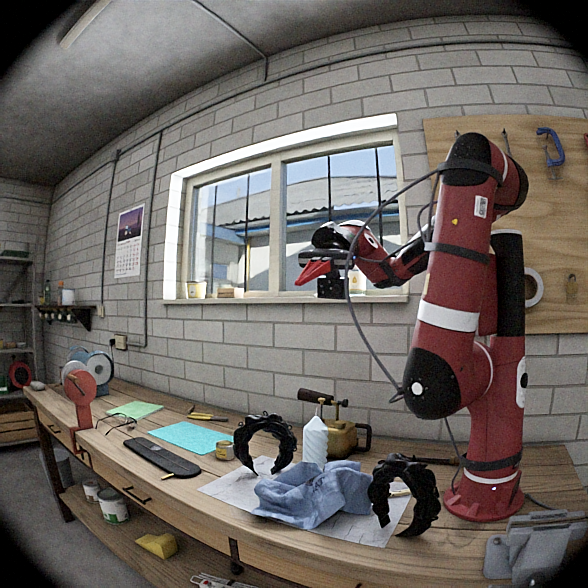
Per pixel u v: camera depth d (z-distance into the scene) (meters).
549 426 0.836
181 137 1.674
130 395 1.566
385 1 0.946
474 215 0.469
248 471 0.862
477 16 0.888
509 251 0.589
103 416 1.187
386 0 0.939
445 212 0.504
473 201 0.468
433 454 0.932
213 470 0.854
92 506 1.358
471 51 0.934
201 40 1.213
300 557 0.513
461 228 0.480
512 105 0.884
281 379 1.328
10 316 2.388
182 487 0.733
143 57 1.253
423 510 0.488
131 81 1.443
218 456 0.935
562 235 0.821
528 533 0.312
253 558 0.628
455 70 0.978
